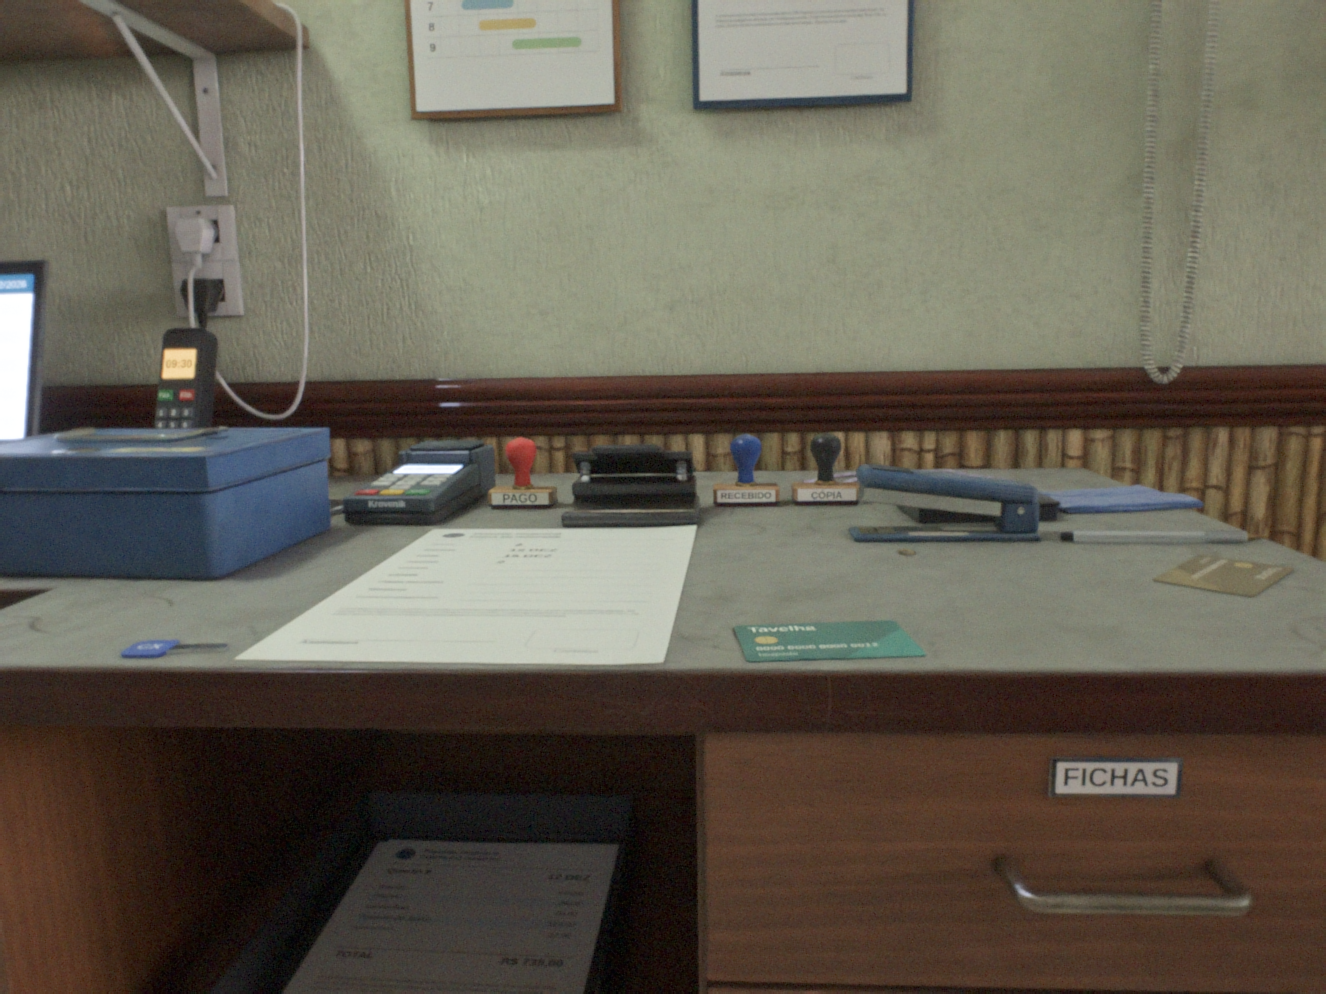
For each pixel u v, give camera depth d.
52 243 1.051
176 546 0.601
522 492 0.822
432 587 0.574
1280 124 0.948
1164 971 0.446
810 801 0.443
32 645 0.481
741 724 0.430
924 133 0.972
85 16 0.875
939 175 0.978
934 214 0.985
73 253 1.051
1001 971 0.452
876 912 0.450
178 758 0.675
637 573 0.597
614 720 0.434
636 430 1.031
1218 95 0.947
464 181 1.010
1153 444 1.006
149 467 0.593
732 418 1.019
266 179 1.023
